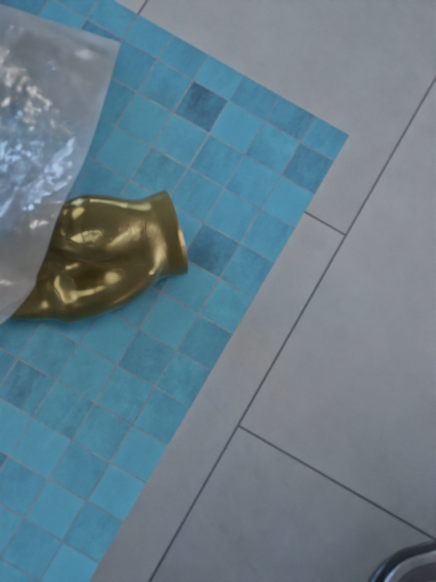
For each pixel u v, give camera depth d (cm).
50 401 109.6
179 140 115.8
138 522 178.1
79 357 110.6
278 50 195.6
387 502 182.0
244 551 178.6
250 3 196.9
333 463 182.5
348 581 179.1
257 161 116.1
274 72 194.8
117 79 116.6
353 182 192.1
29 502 107.6
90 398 110.0
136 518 178.2
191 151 115.7
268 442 182.3
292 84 194.6
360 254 189.7
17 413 109.1
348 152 193.1
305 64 195.6
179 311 112.4
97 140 115.1
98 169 114.5
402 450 183.9
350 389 185.1
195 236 114.0
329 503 181.2
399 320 188.1
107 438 109.3
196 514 179.1
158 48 117.6
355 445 183.4
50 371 110.1
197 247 113.8
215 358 111.7
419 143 194.5
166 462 180.3
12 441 108.5
